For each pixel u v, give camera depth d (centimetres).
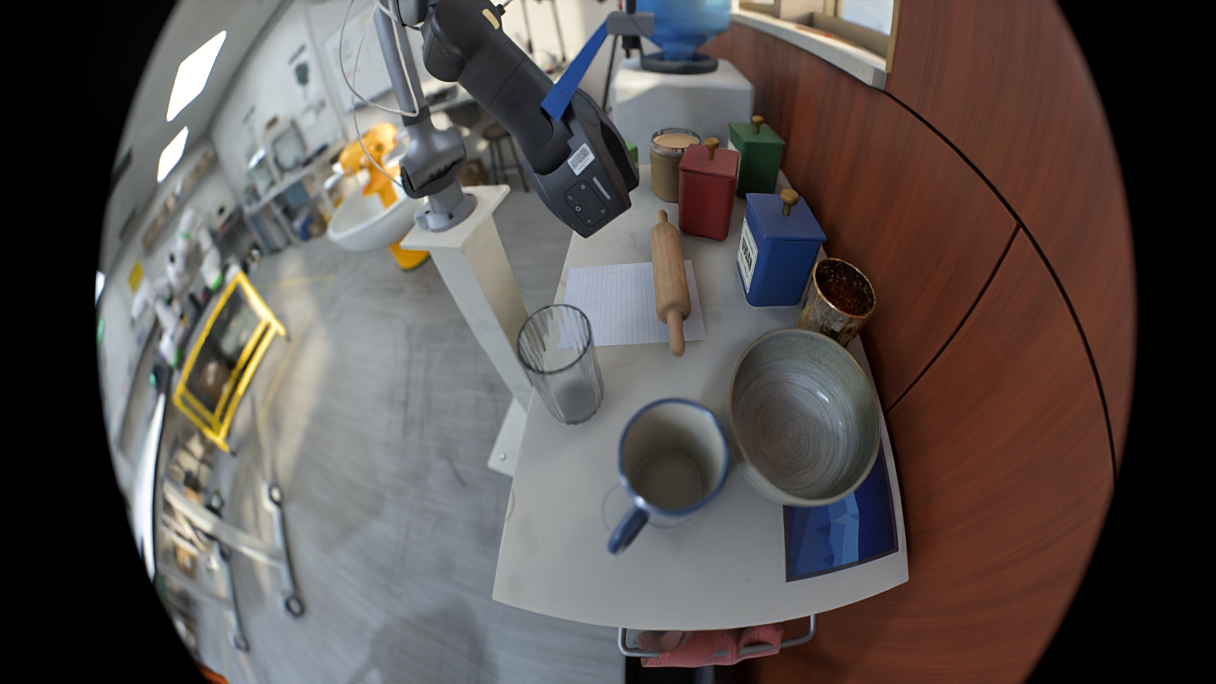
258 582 58.1
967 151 14.5
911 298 26.0
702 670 51.7
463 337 150.1
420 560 87.5
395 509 99.1
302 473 104.7
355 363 146.8
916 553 18.5
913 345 25.6
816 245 31.0
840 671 22.2
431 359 143.7
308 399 133.2
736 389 27.9
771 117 68.2
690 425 24.4
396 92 34.8
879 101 26.8
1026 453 7.8
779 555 22.1
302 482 101.6
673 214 52.0
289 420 124.2
